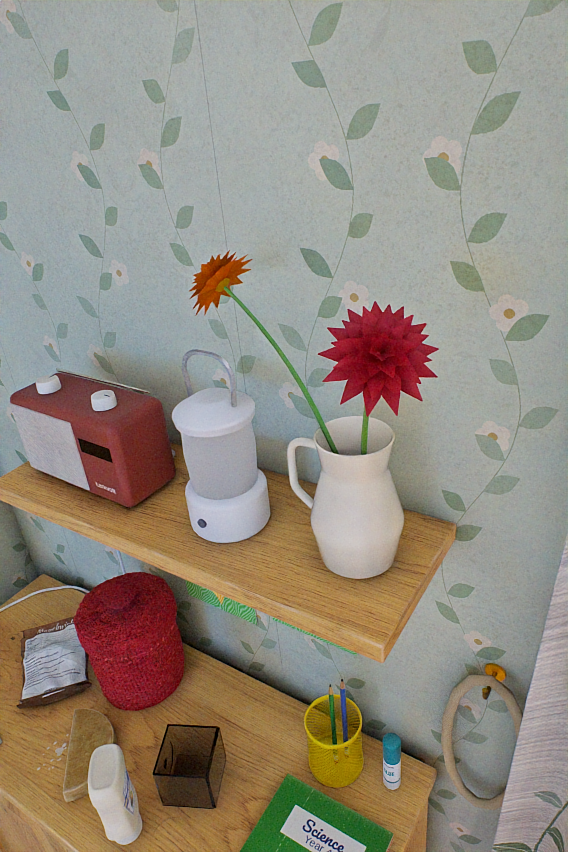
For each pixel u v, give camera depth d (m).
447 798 0.948
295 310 0.681
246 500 0.678
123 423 0.717
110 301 0.842
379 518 0.588
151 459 0.765
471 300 0.567
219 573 0.654
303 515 0.729
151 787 0.905
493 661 0.762
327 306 0.655
